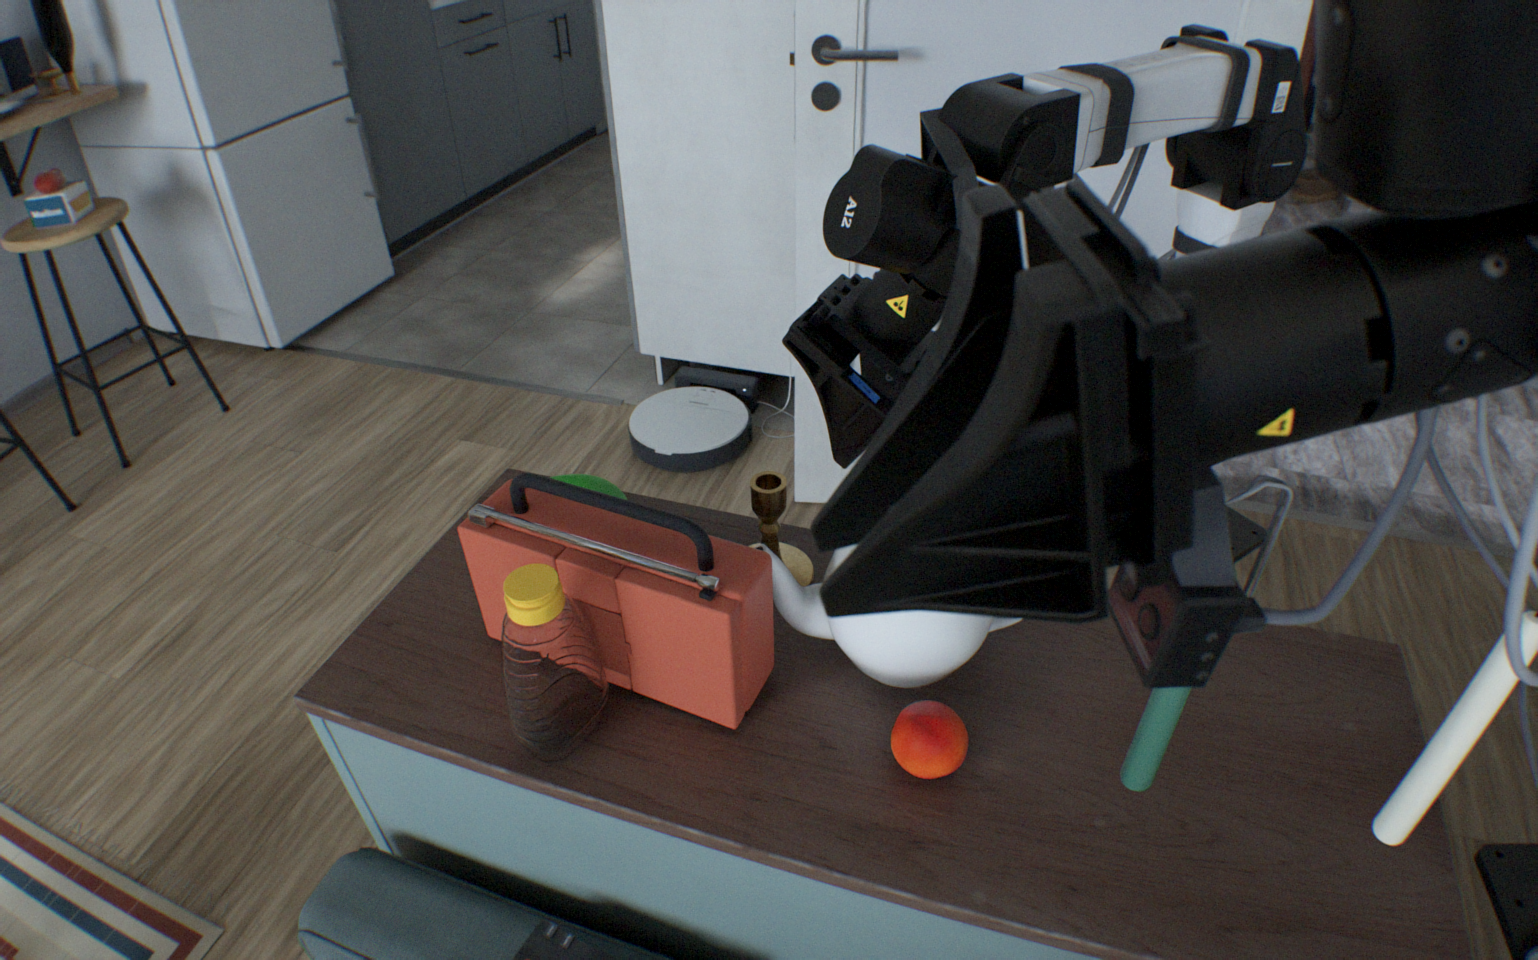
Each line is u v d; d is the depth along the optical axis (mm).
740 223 2236
